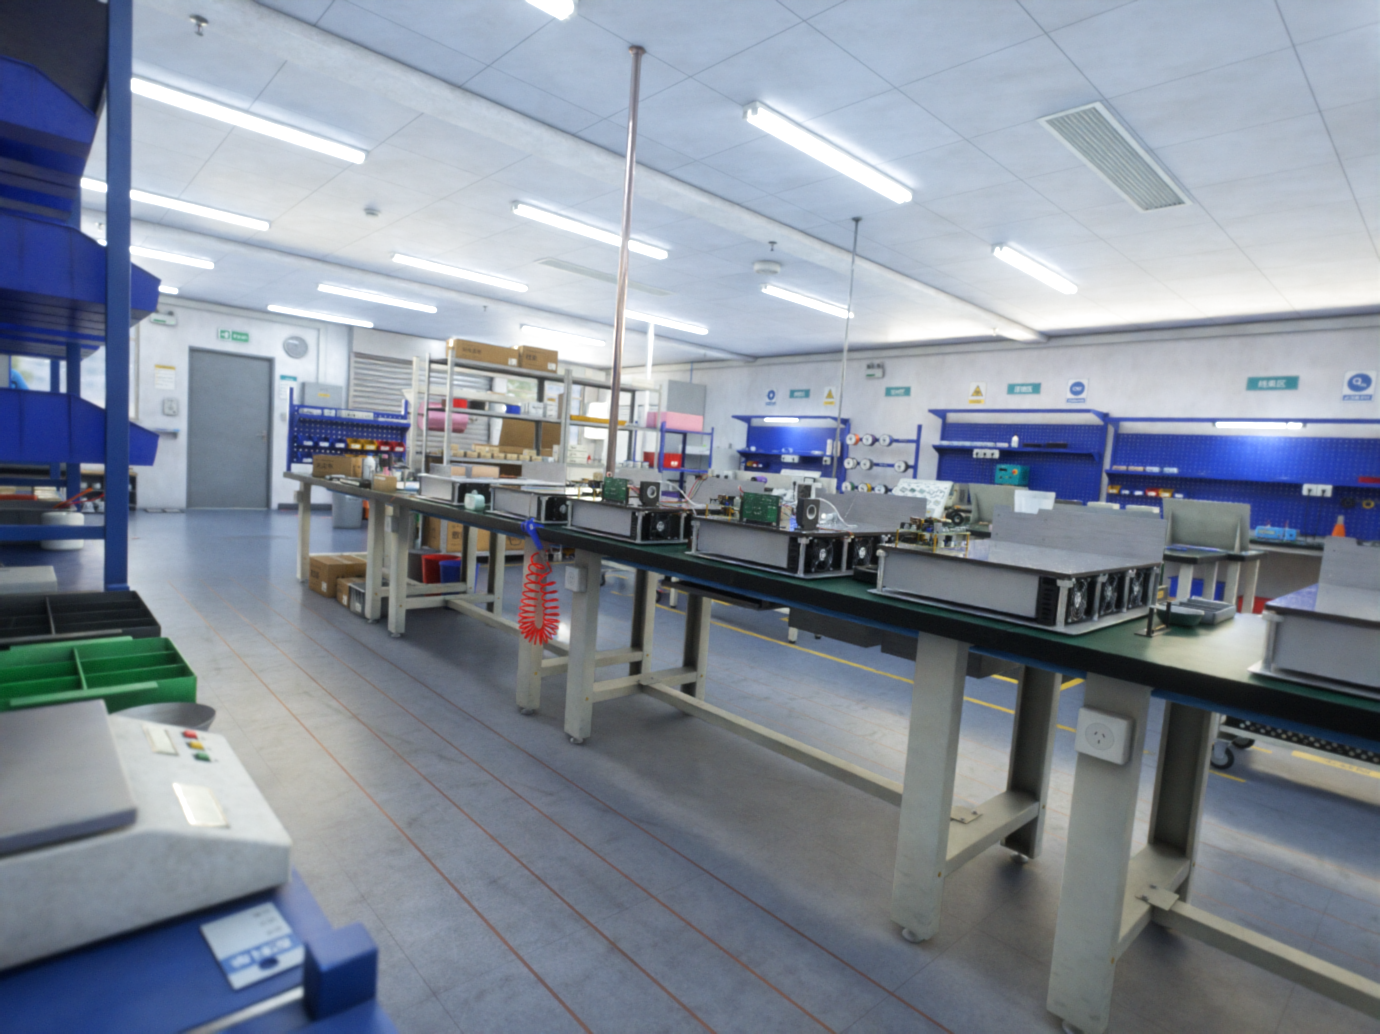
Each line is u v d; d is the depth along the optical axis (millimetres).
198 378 9559
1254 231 4325
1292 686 1197
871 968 1636
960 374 8503
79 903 532
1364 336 5967
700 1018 1452
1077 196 4000
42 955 521
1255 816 2577
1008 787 2162
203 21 2778
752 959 1637
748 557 2125
